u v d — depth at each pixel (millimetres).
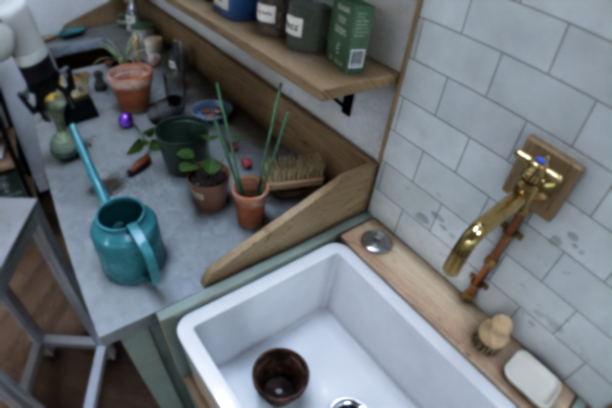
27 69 694
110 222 688
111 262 620
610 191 451
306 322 893
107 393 1268
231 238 780
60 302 1522
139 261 636
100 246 600
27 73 701
